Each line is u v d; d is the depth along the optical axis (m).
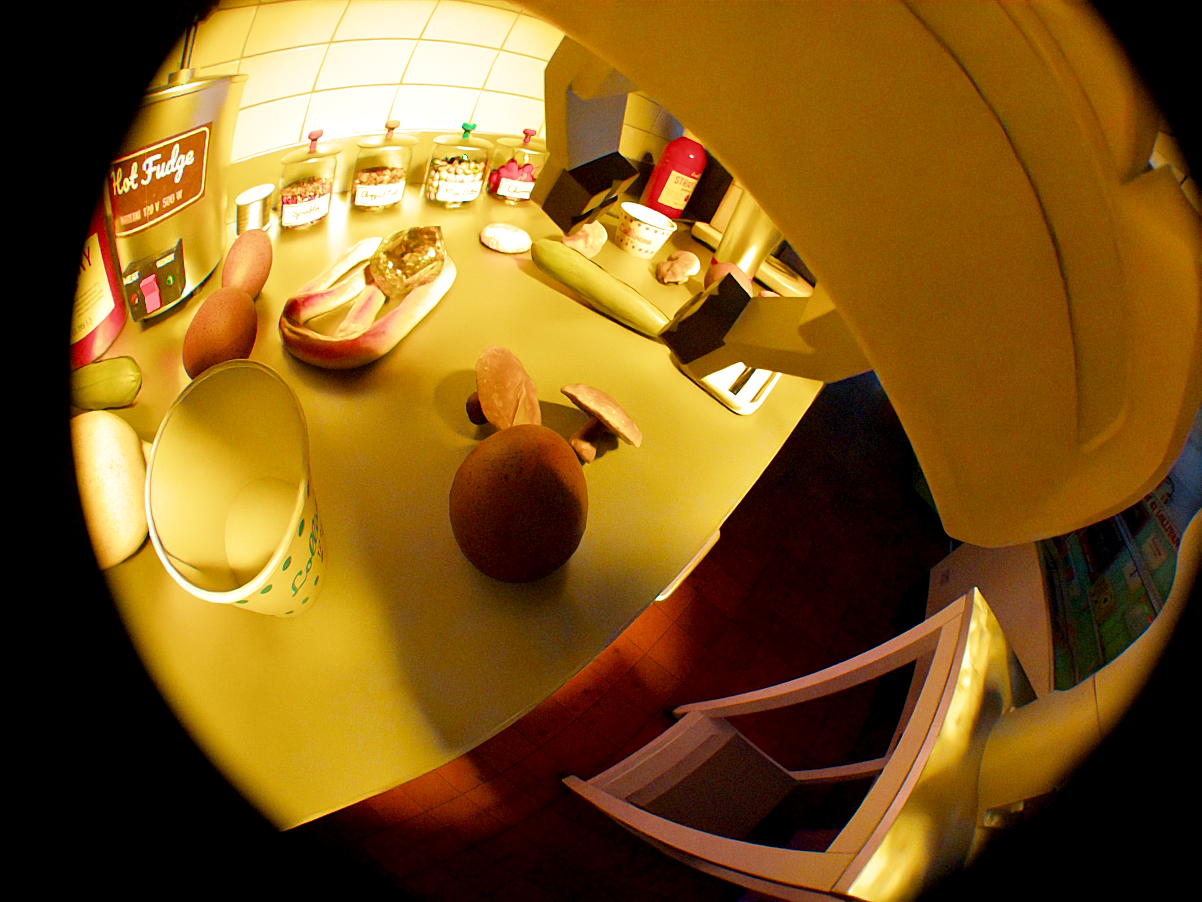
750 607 1.149
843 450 2.241
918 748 0.111
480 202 0.464
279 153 0.199
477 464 0.131
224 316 0.091
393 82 0.296
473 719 0.087
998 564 0.738
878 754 0.479
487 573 0.121
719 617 1.080
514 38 0.381
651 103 0.713
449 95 0.393
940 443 0.051
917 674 0.699
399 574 0.122
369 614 0.099
